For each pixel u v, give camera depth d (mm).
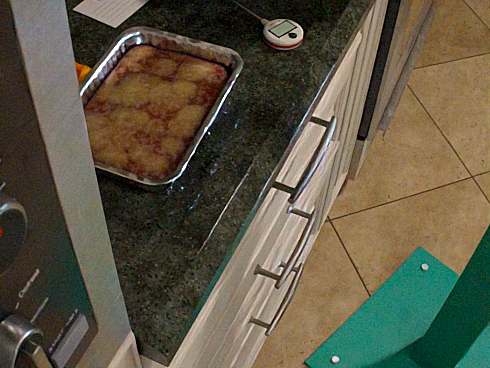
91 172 409
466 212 1846
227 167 739
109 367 569
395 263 1734
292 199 857
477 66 2238
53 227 378
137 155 703
